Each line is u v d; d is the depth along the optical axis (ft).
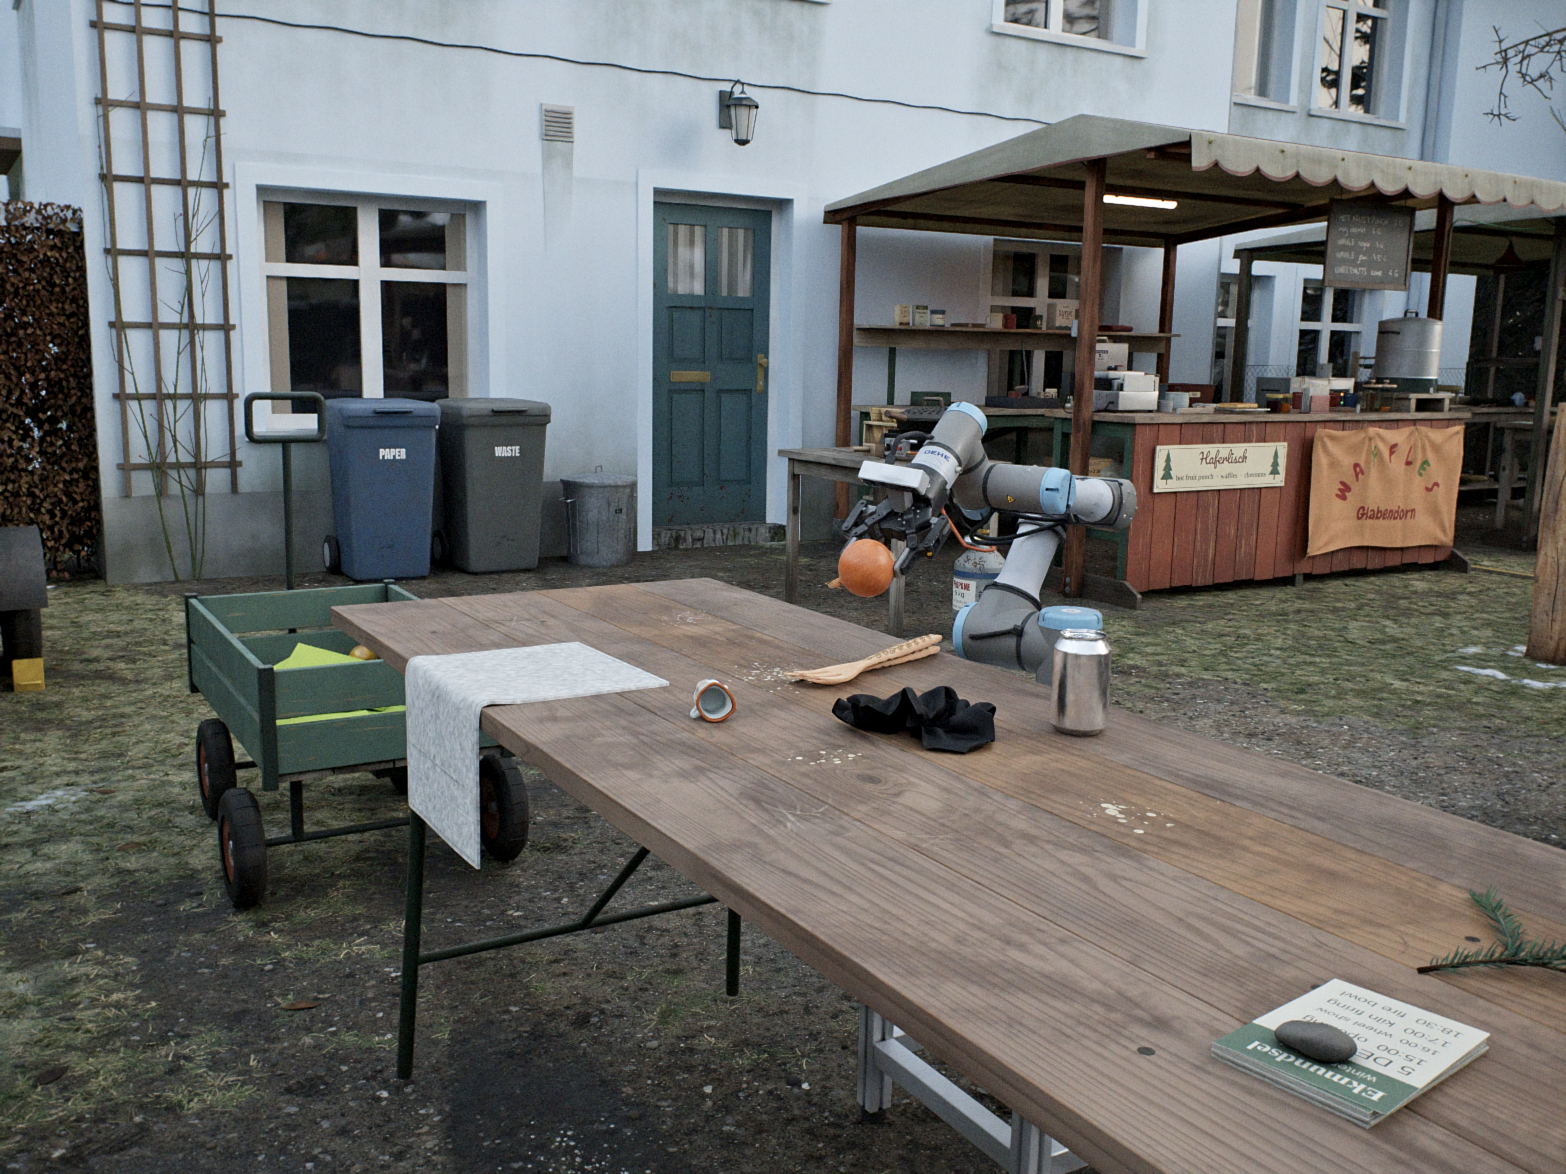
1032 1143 6.076
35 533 15.873
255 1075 7.564
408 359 24.449
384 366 24.253
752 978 8.846
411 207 23.983
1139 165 24.354
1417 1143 2.618
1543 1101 2.776
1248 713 15.619
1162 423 21.850
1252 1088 2.801
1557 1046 3.000
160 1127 7.052
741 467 28.171
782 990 8.691
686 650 6.660
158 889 10.051
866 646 6.834
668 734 5.232
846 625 7.335
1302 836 4.273
